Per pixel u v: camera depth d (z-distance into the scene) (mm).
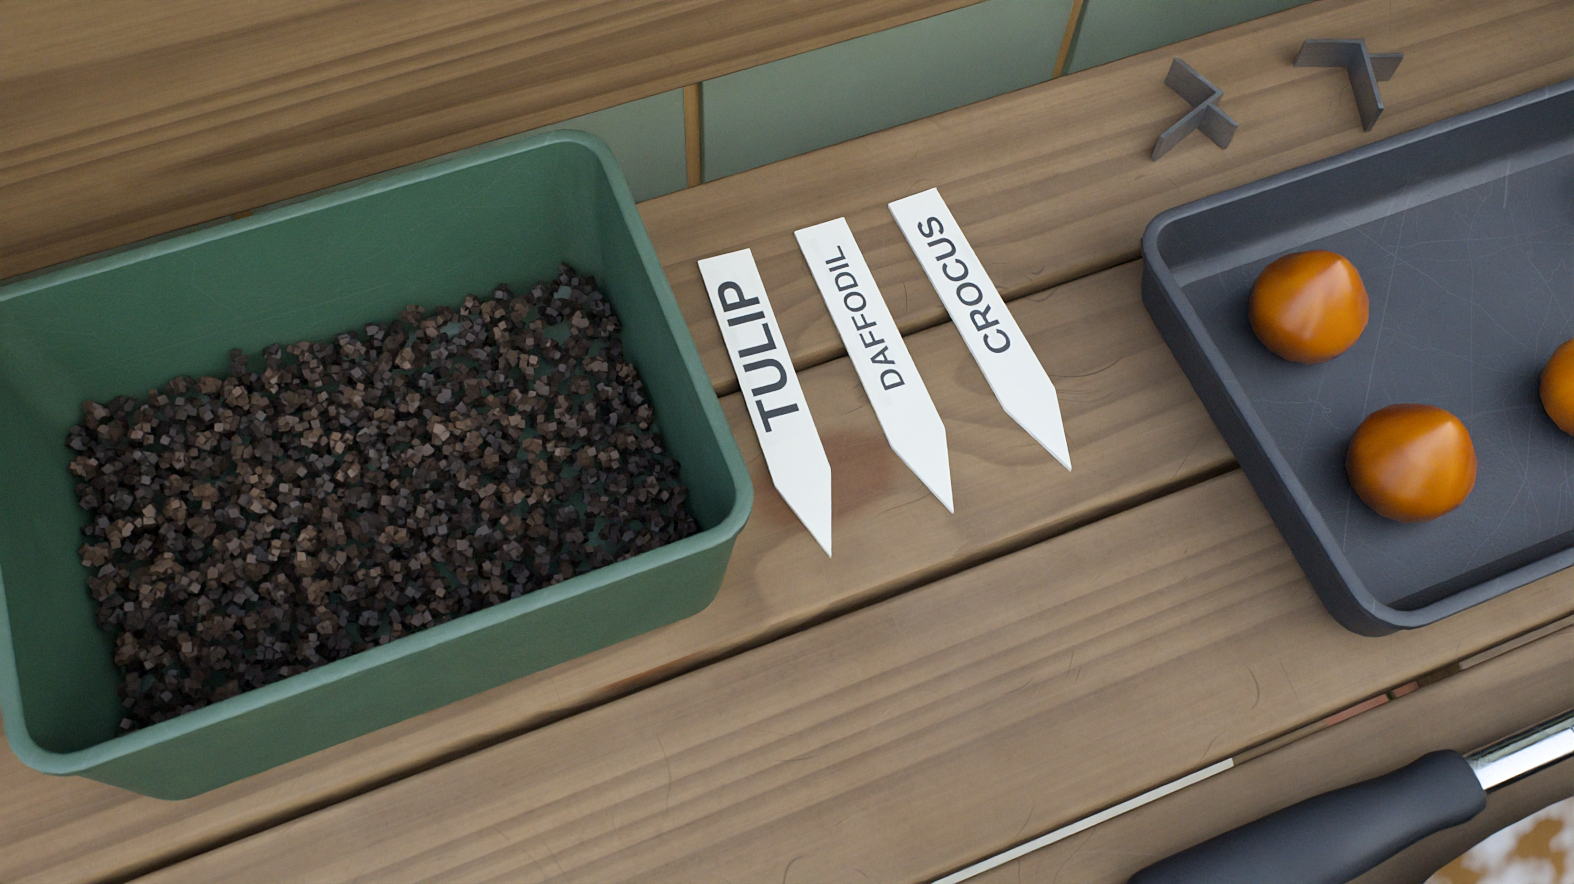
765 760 435
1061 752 440
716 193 536
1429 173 536
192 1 437
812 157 545
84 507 445
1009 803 432
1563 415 480
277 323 469
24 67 434
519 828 423
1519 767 424
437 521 439
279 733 395
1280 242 527
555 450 461
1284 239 527
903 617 459
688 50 540
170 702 417
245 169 505
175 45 448
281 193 522
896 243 528
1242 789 436
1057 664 453
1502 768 423
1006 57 694
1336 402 497
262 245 439
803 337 507
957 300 514
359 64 484
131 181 489
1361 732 446
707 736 438
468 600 436
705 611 457
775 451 483
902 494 479
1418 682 1352
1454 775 418
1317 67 575
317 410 472
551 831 423
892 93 684
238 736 384
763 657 451
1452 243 531
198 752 383
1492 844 407
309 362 488
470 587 436
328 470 454
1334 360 505
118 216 501
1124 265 527
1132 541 474
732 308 509
